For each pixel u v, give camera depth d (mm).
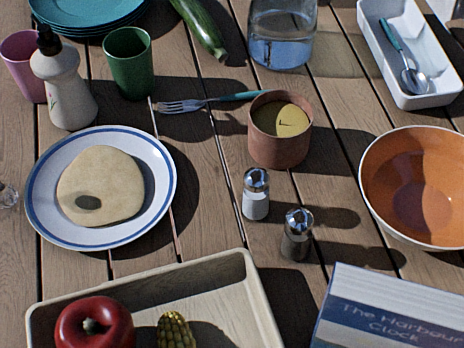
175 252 712
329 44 939
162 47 942
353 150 804
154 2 1014
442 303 459
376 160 744
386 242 717
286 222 645
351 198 755
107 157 768
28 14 1000
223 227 732
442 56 866
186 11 938
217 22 978
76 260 707
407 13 959
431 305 458
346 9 992
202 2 1012
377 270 692
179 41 950
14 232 733
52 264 705
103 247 697
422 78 870
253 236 723
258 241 719
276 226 732
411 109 839
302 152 771
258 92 859
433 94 812
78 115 807
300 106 783
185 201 757
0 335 651
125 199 735
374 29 953
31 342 600
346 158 808
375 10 965
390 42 920
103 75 904
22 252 715
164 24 977
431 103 833
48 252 715
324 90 876
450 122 842
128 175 753
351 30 959
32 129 839
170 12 996
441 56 869
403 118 838
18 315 665
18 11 1006
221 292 671
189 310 658
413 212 734
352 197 756
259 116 775
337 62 913
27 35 836
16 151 814
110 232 717
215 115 849
